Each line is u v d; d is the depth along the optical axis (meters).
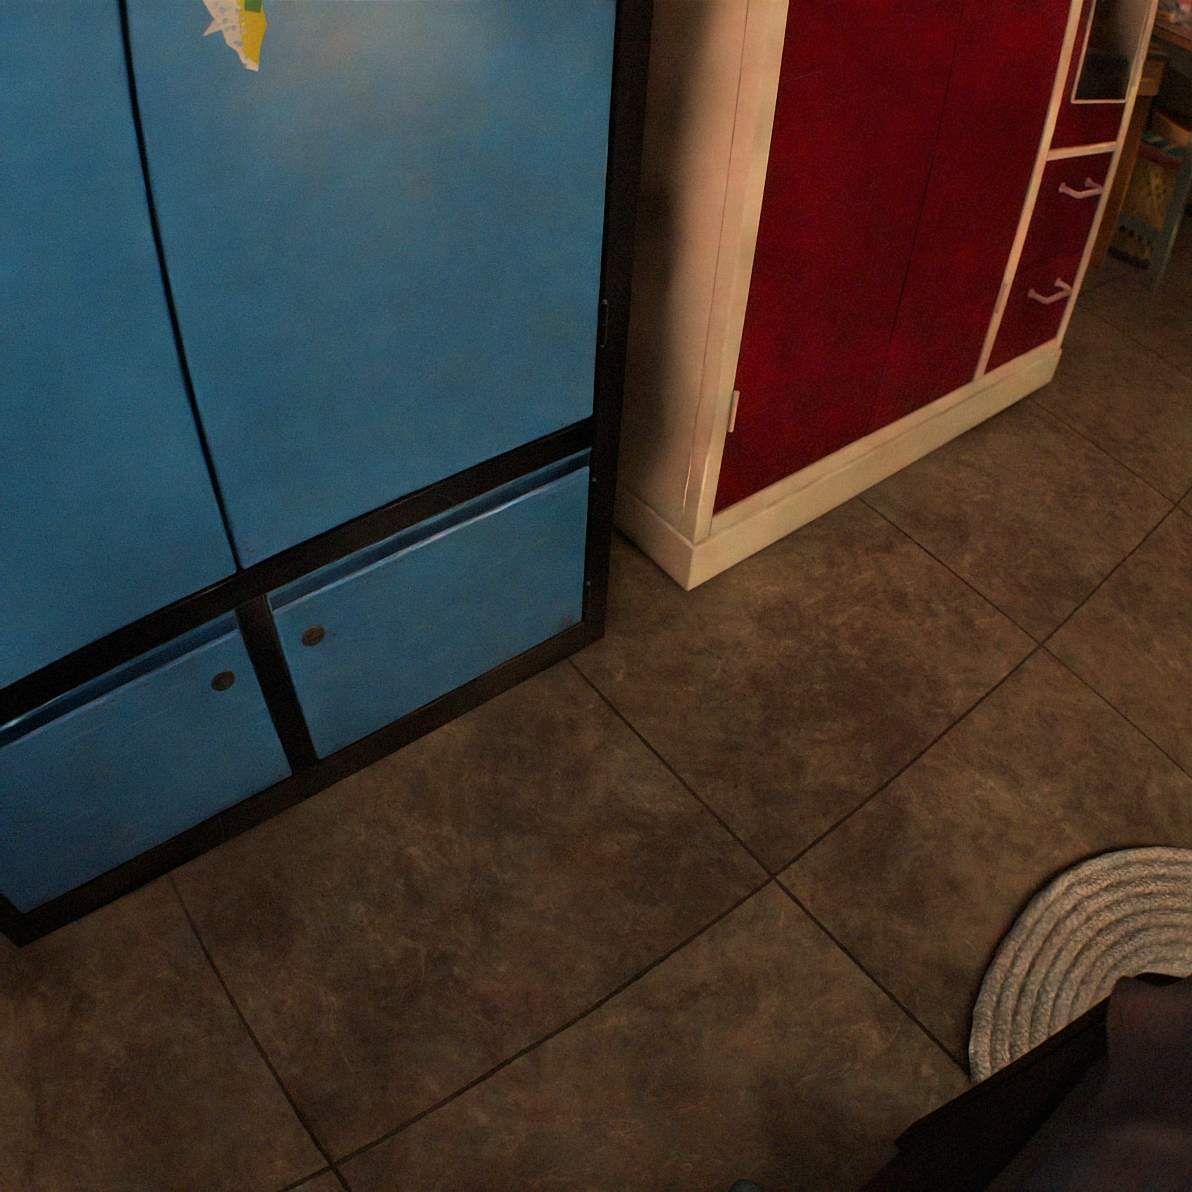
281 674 0.930
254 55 0.532
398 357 0.788
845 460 1.443
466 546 1.000
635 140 0.794
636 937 0.995
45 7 0.412
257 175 0.596
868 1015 0.928
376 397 0.800
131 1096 0.794
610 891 1.035
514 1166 0.798
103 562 0.705
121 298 0.584
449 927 0.990
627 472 1.361
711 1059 0.892
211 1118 0.795
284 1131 0.798
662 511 1.328
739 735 1.199
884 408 1.431
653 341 1.176
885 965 0.972
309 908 0.990
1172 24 2.068
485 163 0.716
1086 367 1.956
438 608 1.033
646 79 0.754
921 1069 0.878
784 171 0.947
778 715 1.224
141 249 0.571
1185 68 1.892
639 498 1.364
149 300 0.600
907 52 0.938
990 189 1.240
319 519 0.842
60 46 0.437
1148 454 1.726
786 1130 0.833
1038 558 1.471
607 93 0.741
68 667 0.737
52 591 0.684
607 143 0.779
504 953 0.972
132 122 0.507
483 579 1.053
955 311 1.394
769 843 1.087
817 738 1.200
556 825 1.094
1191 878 1.024
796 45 0.834
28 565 0.654
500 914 1.006
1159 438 1.775
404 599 0.987
